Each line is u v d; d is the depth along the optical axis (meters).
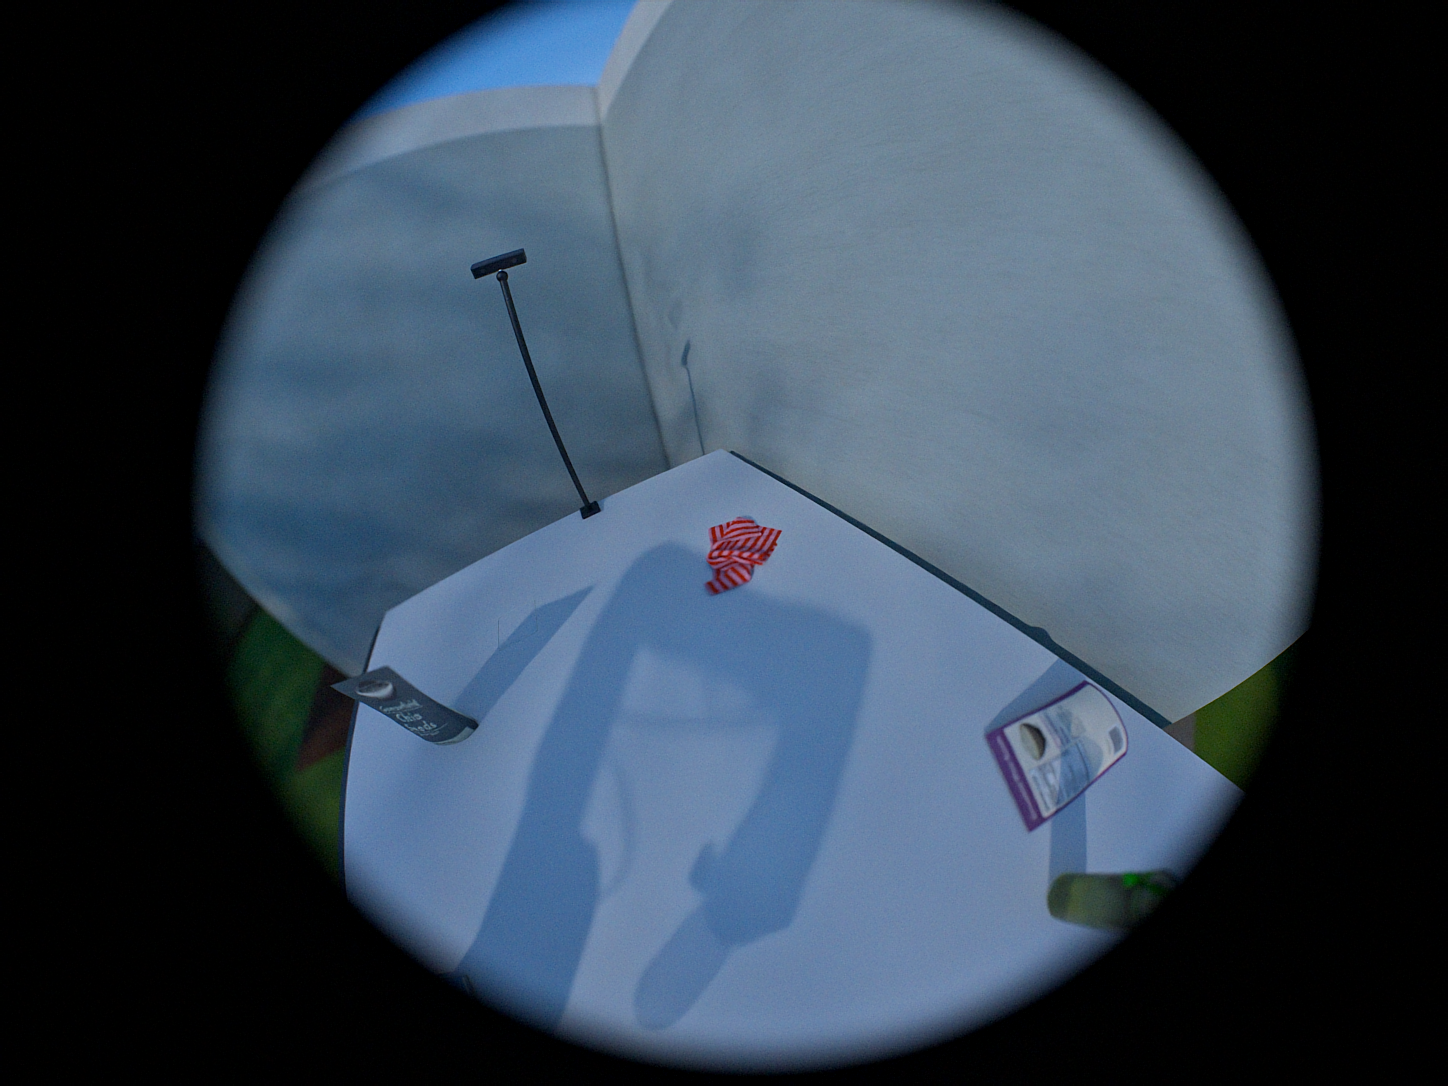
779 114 0.327
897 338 0.462
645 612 0.534
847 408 0.633
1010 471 0.404
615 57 0.392
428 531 1.079
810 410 0.727
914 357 0.456
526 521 1.451
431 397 0.892
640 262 1.032
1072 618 0.376
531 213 0.794
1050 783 0.203
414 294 0.653
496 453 1.207
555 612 0.538
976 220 0.258
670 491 0.872
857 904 0.167
